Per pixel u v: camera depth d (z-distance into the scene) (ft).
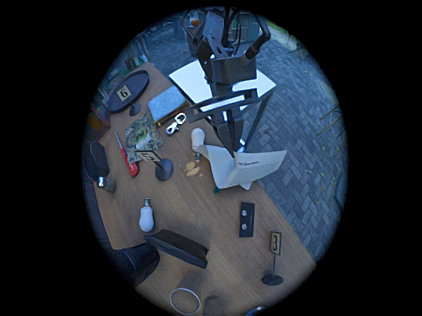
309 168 4.289
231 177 0.870
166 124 1.363
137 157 1.189
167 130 1.287
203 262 0.640
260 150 4.537
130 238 0.944
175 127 1.296
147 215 0.919
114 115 1.469
